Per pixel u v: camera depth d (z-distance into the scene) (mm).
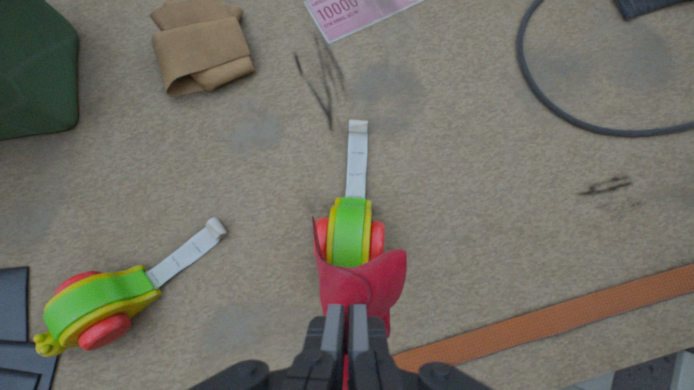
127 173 386
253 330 347
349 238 300
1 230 374
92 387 337
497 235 364
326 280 181
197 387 92
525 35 418
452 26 422
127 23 431
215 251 365
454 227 367
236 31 391
